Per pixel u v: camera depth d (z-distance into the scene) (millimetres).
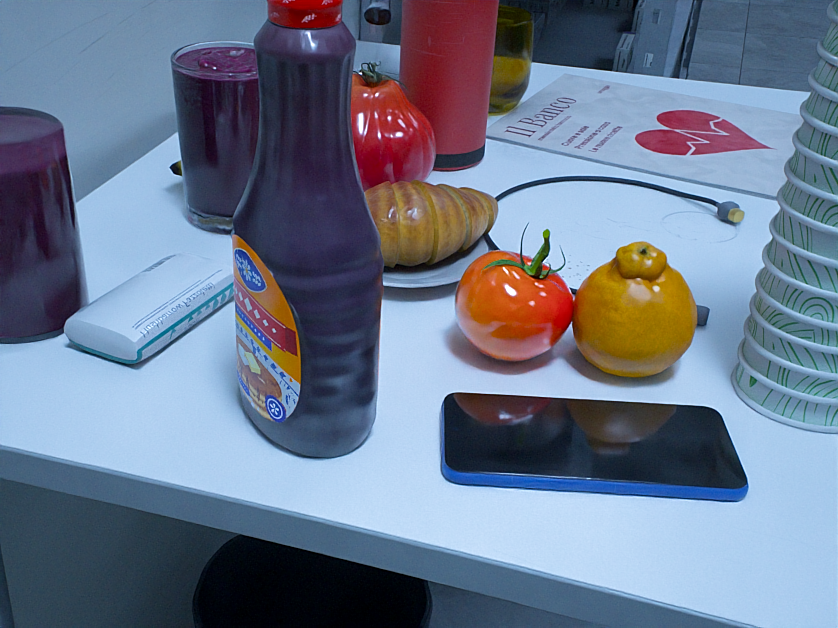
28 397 591
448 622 1454
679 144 952
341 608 1257
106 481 543
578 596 487
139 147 932
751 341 599
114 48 866
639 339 596
